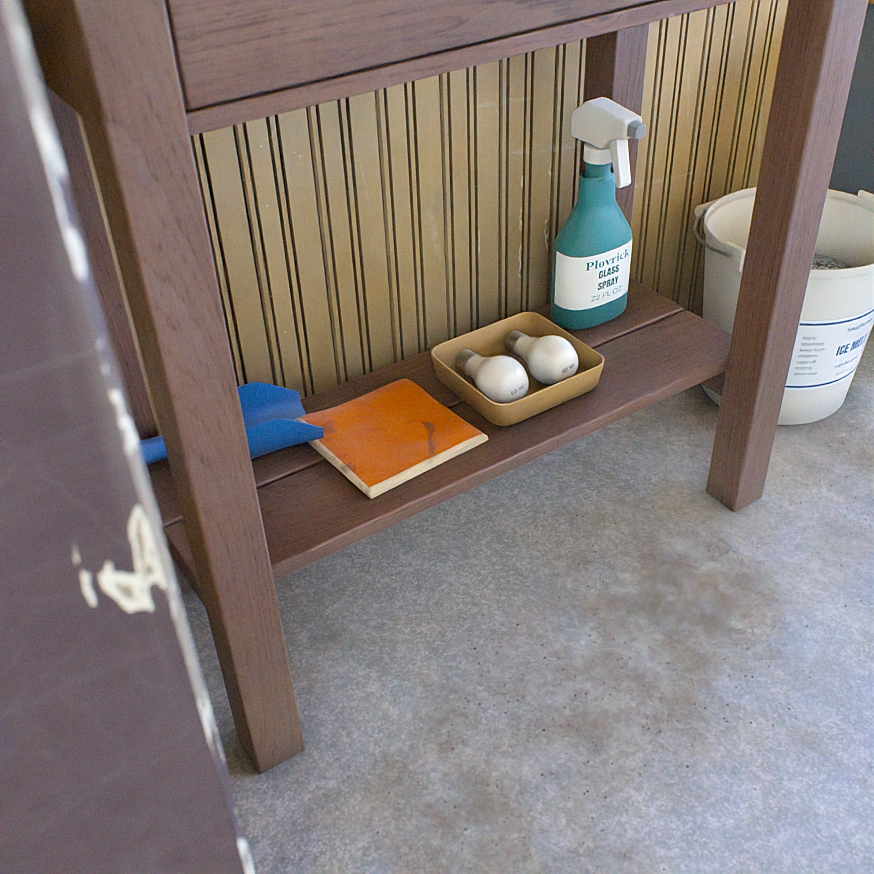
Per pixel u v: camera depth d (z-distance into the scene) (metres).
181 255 0.641
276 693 0.909
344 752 0.974
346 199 1.128
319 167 1.084
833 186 1.544
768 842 0.885
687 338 1.177
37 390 0.298
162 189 0.612
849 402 1.402
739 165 1.476
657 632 1.081
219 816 0.449
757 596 1.118
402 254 1.206
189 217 0.631
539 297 1.377
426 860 0.882
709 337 1.178
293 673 1.053
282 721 0.933
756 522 1.213
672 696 1.013
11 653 0.340
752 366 1.110
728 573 1.147
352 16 0.630
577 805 0.920
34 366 0.294
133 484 0.334
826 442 1.333
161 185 0.610
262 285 1.118
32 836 0.389
